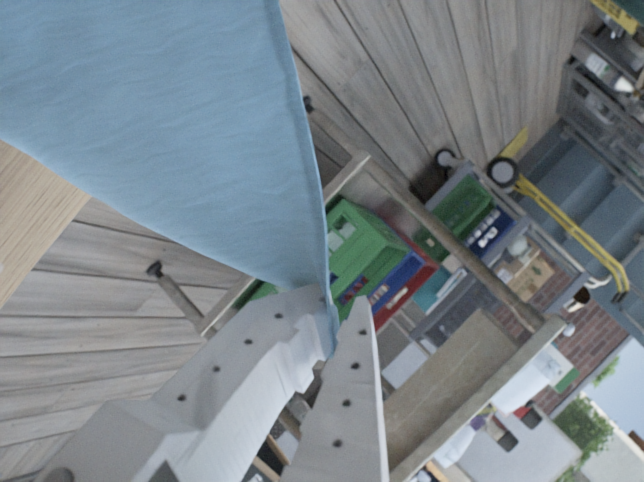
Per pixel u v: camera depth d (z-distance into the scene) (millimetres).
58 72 175
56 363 1905
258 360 152
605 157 4740
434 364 1709
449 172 3504
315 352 171
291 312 163
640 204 4639
